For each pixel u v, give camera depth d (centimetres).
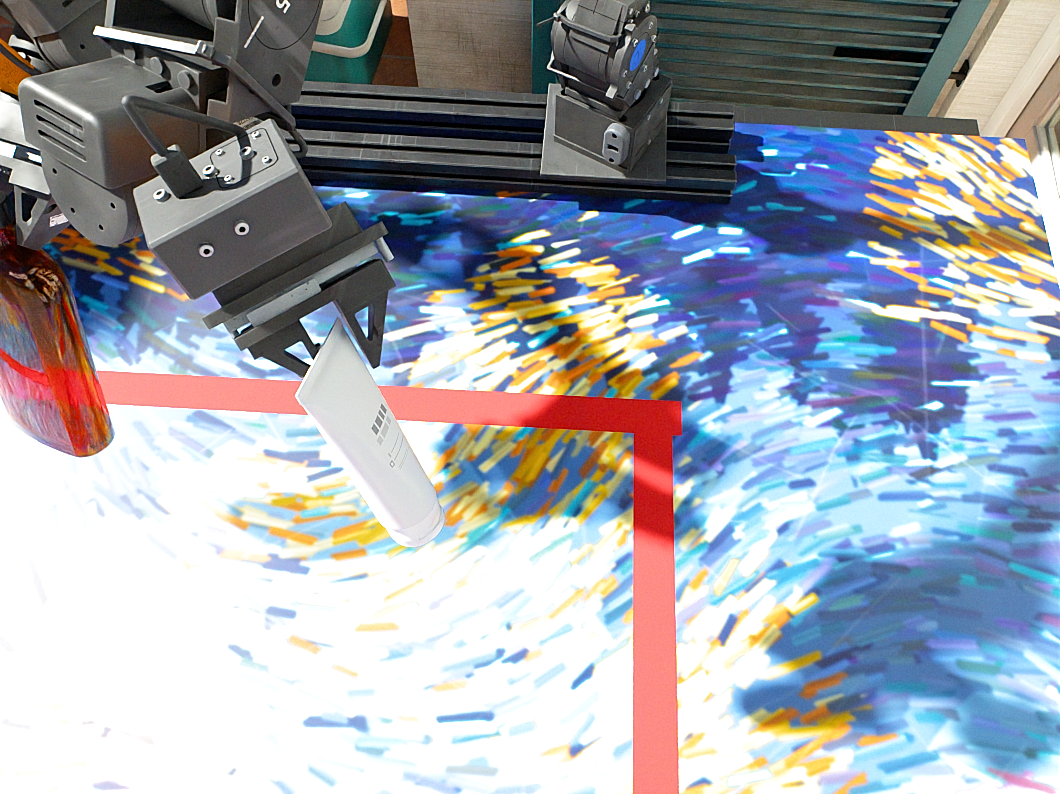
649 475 84.5
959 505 83.0
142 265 96.2
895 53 179.8
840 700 75.0
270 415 87.8
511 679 76.0
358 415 47.5
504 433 86.7
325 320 92.8
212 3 37.6
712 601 79.0
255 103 41.0
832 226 98.1
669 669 76.3
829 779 72.2
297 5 40.2
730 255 96.3
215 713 74.9
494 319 92.8
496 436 86.6
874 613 78.4
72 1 53.3
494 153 98.5
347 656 77.0
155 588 79.8
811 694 75.3
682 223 98.4
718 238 97.4
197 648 77.4
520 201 100.0
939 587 79.4
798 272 95.3
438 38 194.4
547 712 74.7
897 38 180.6
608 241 97.3
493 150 98.2
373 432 48.4
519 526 82.3
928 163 102.1
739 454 85.5
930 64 177.0
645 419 87.3
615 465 85.1
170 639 77.7
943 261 95.8
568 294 94.1
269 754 73.4
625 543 81.5
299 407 88.1
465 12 187.4
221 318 44.2
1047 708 74.6
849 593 79.2
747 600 79.0
